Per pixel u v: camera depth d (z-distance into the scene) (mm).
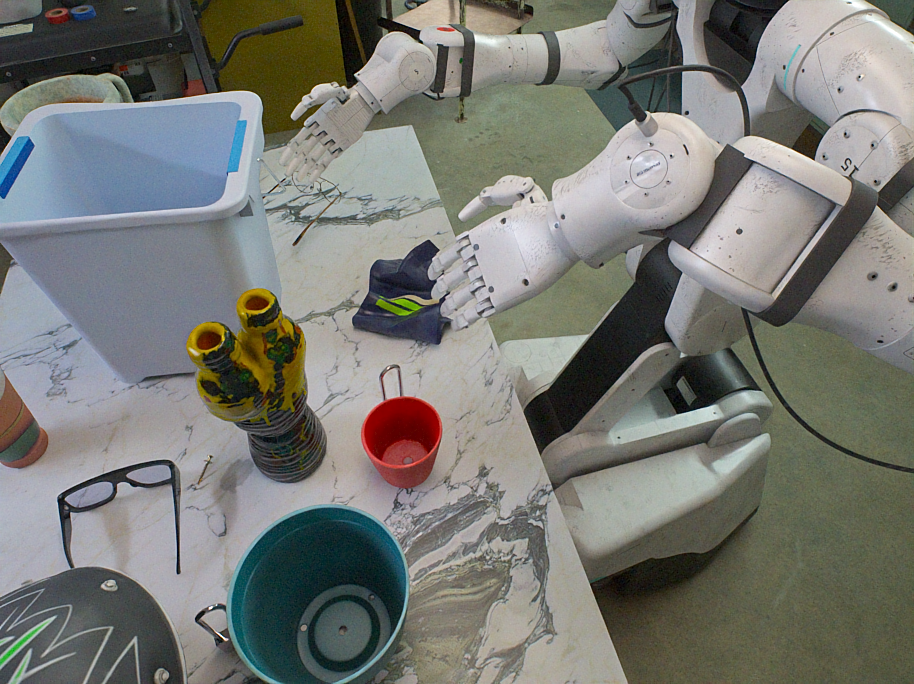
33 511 817
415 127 2723
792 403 1779
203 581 759
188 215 699
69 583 538
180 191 942
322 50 2494
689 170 387
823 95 556
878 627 1384
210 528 803
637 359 1042
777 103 637
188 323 854
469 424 905
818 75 556
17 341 1008
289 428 765
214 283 798
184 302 820
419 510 819
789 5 583
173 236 727
